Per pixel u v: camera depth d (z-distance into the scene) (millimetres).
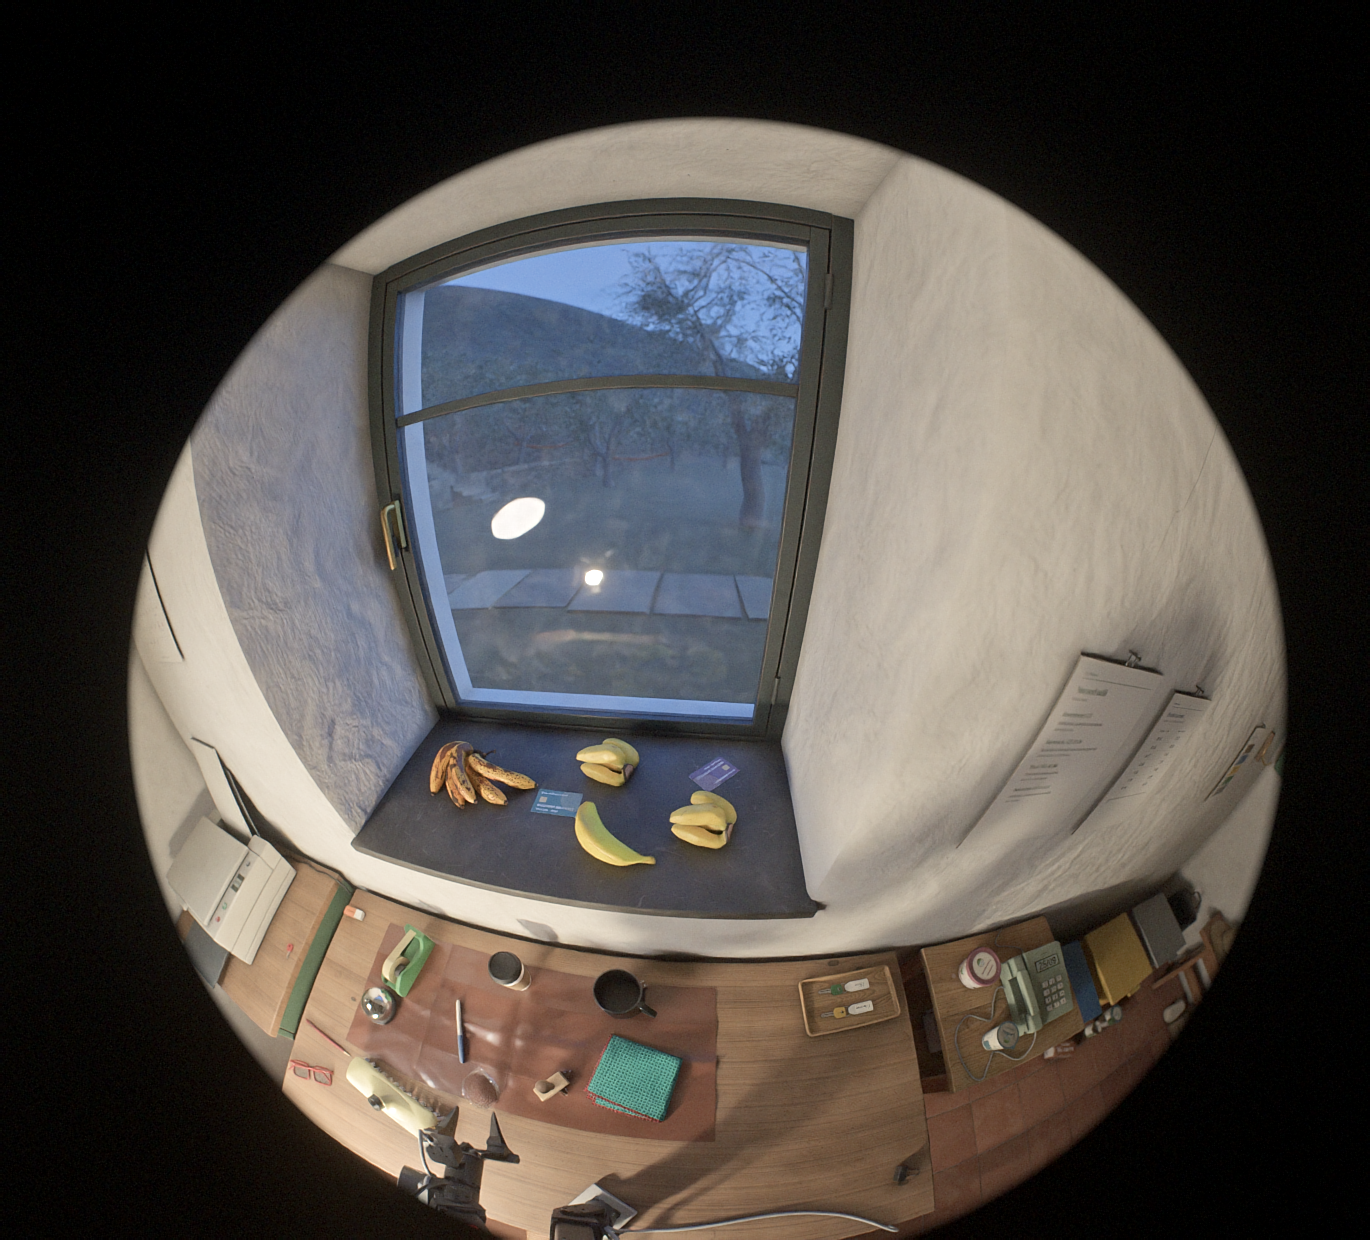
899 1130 344
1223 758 387
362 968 488
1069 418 148
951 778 353
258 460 217
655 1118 389
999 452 179
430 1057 394
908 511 298
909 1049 481
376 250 166
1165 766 359
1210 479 123
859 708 413
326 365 255
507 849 549
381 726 588
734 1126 387
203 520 161
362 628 519
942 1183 426
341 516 415
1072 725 300
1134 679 262
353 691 508
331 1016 368
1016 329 123
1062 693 277
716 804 626
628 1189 271
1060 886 610
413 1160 201
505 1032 479
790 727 735
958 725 310
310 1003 364
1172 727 306
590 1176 282
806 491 531
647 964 646
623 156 139
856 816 403
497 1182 228
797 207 242
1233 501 120
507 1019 503
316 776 417
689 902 512
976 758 336
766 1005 585
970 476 205
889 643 346
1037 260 79
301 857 601
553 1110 378
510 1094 383
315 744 417
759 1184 289
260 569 278
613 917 555
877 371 313
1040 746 316
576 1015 539
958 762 339
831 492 510
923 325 206
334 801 454
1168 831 560
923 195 111
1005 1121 558
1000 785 364
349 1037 352
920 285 186
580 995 575
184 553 166
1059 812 396
